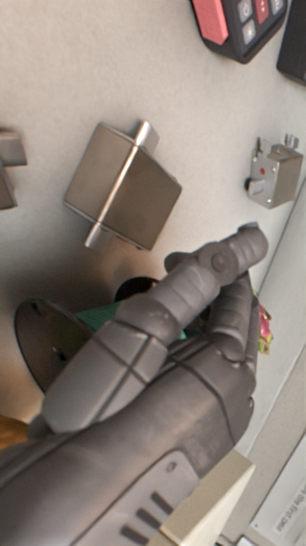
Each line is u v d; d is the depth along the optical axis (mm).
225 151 259
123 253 229
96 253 211
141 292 223
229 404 101
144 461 80
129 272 243
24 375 215
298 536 591
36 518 66
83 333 159
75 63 149
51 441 73
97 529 72
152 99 188
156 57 177
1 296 177
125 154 167
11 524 64
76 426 76
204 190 263
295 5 233
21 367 210
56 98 150
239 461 379
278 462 563
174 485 92
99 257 215
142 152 171
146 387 84
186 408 87
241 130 261
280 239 427
